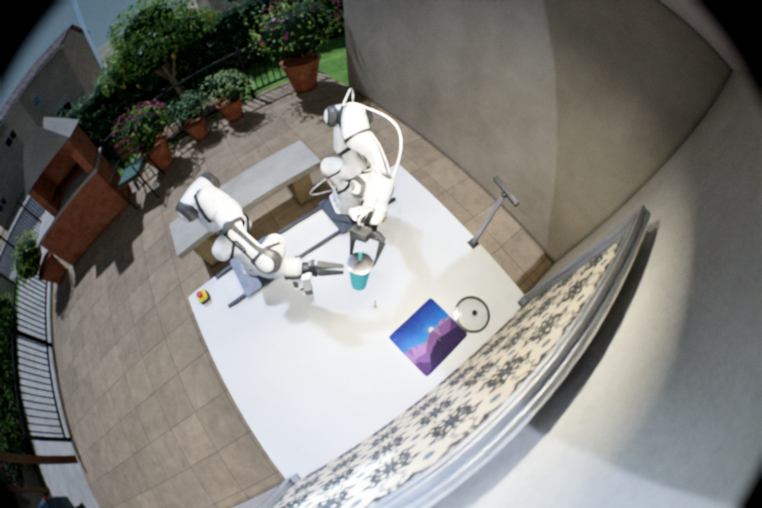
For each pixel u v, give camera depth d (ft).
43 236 4.890
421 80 7.424
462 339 4.466
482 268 4.957
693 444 0.285
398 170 5.816
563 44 3.109
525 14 3.171
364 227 2.982
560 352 1.316
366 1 5.982
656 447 0.453
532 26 3.315
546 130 5.162
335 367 4.285
